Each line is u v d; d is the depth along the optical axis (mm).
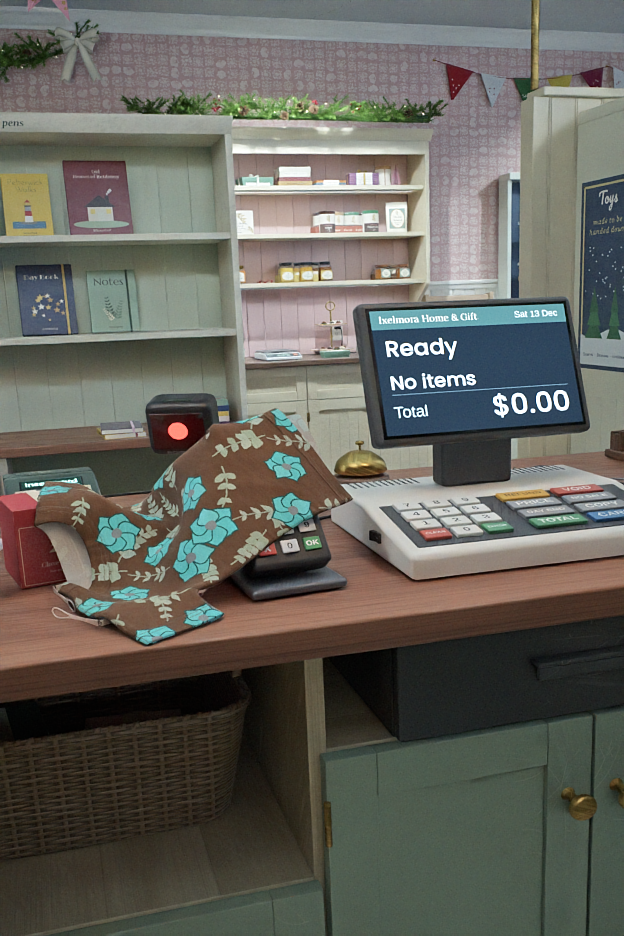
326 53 4637
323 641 794
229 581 922
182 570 868
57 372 2586
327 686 1004
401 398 1033
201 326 2668
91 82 4374
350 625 798
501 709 889
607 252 2726
